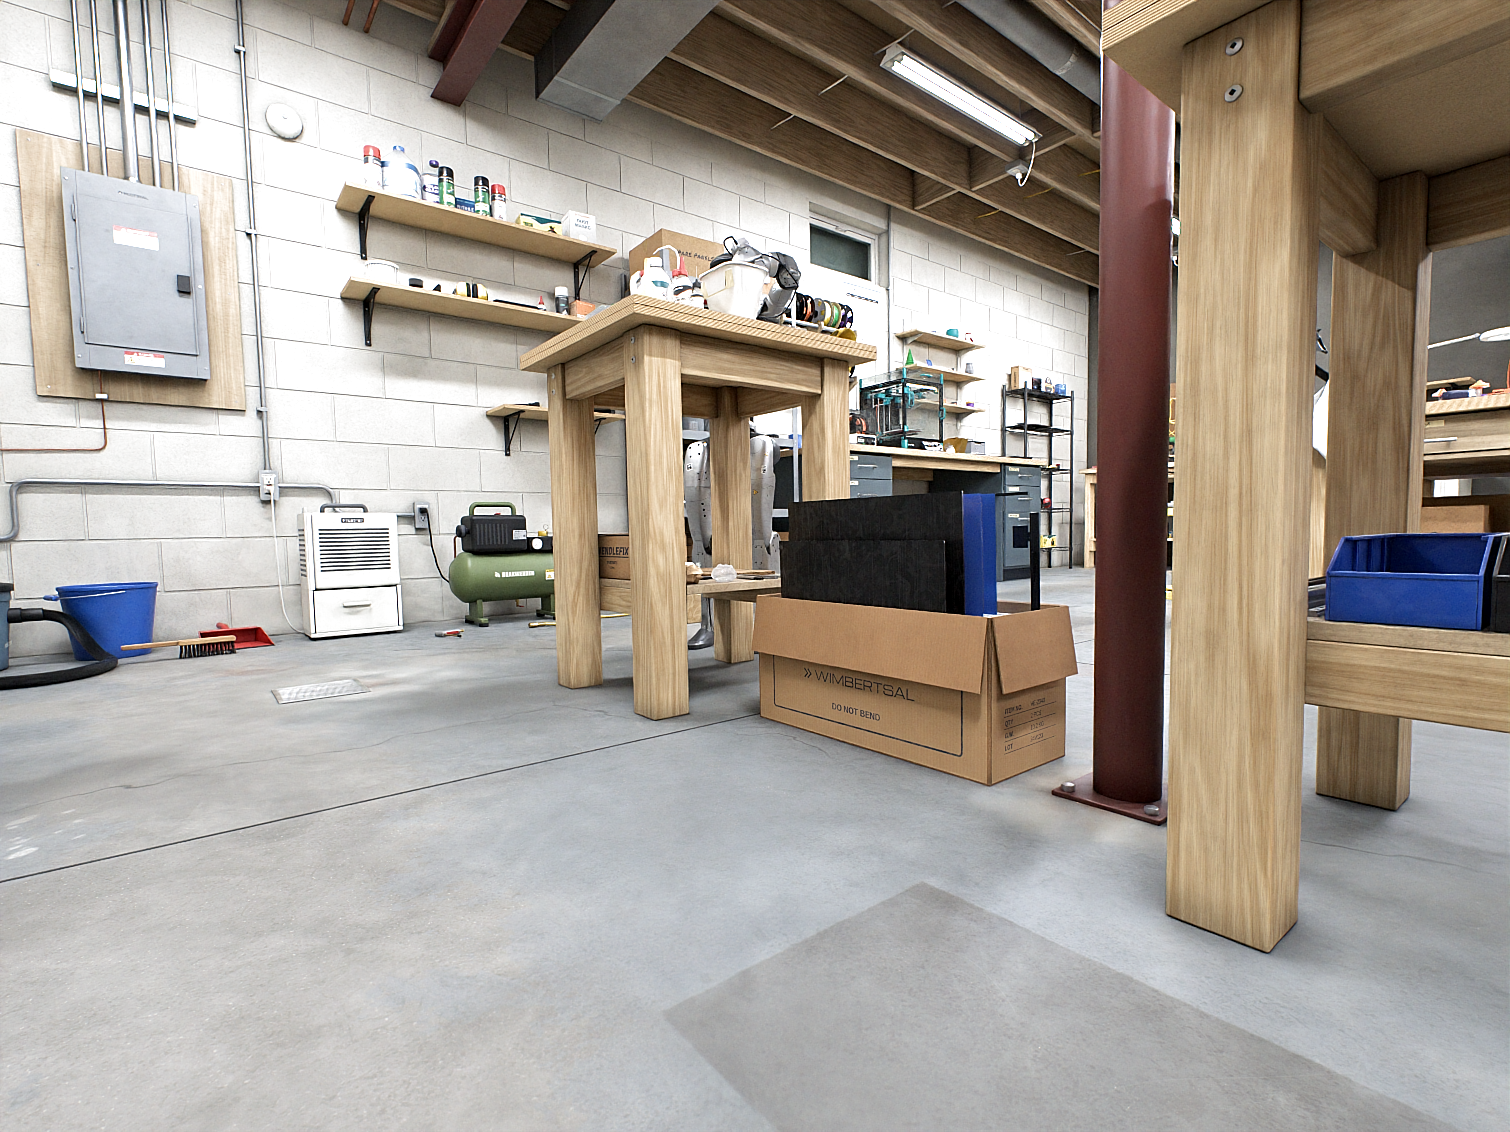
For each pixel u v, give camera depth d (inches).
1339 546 27.79
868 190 186.65
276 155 114.92
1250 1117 18.81
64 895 31.89
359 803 42.29
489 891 31.53
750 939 27.44
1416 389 37.31
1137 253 37.58
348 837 37.51
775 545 94.01
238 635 109.38
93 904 31.04
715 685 72.91
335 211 120.27
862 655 49.65
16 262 97.37
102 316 99.47
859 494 162.82
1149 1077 20.23
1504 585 23.40
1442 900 29.30
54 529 100.69
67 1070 21.28
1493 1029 21.87
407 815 40.32
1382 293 37.49
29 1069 21.35
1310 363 26.14
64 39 99.43
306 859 35.02
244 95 111.27
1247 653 25.81
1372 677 25.81
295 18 115.77
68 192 97.02
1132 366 38.02
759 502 90.98
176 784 46.20
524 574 127.21
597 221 149.45
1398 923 27.70
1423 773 43.93
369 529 114.09
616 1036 22.28
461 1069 21.03
